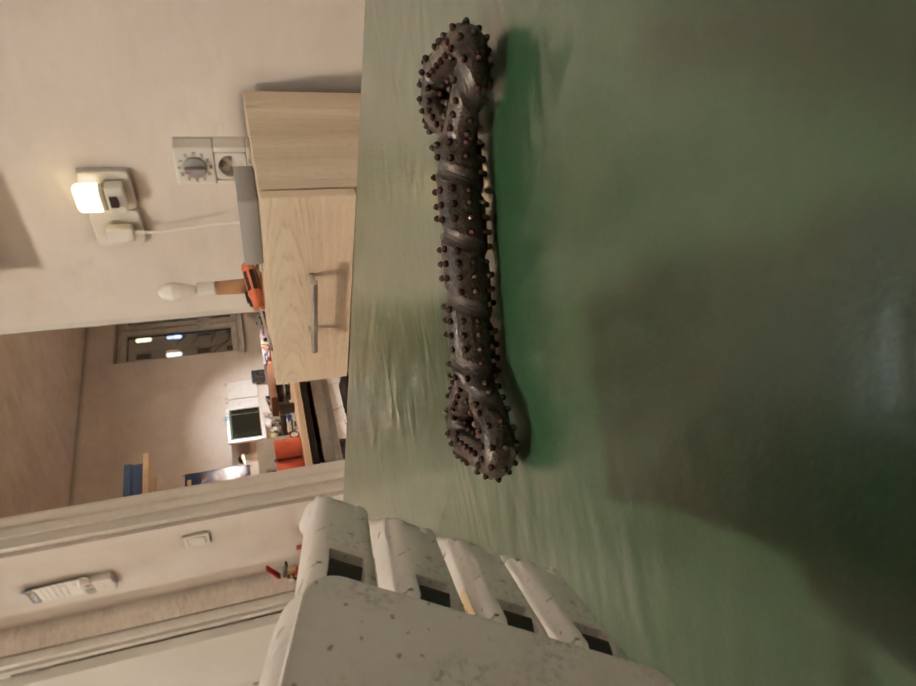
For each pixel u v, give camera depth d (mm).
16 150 1044
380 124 507
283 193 900
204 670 2809
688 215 172
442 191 296
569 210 233
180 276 1338
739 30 148
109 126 1059
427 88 314
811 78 131
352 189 935
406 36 409
